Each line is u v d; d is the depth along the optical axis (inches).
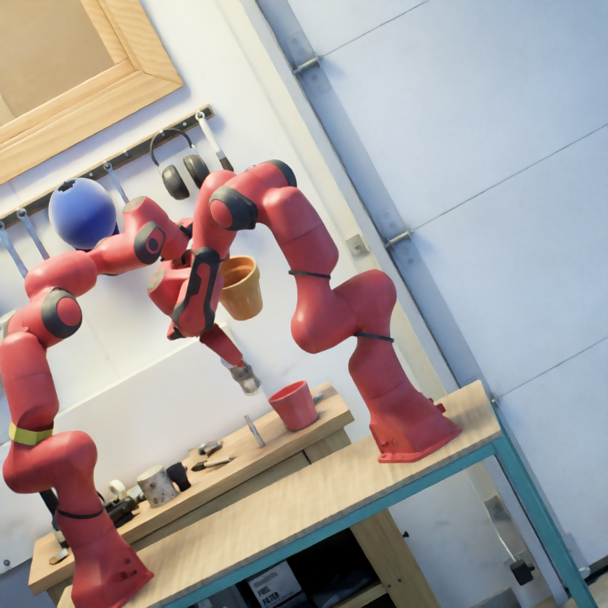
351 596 160.80
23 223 170.24
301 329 136.01
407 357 176.92
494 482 176.04
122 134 170.36
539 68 172.62
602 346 177.27
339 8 169.33
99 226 167.03
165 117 170.68
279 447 156.28
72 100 171.64
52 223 168.25
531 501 132.77
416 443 135.50
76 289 147.67
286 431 160.52
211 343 154.20
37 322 142.79
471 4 170.93
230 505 150.82
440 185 172.85
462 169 172.93
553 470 178.28
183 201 171.97
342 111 170.61
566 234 175.20
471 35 171.33
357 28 169.81
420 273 173.72
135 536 155.61
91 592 138.48
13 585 174.74
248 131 171.90
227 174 141.80
